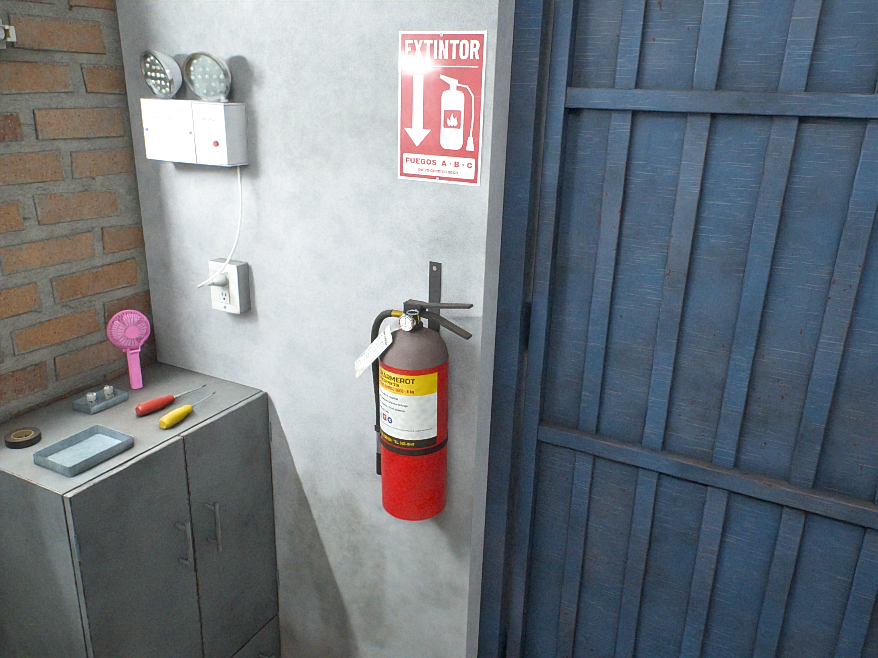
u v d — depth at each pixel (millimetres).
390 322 1690
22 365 1763
